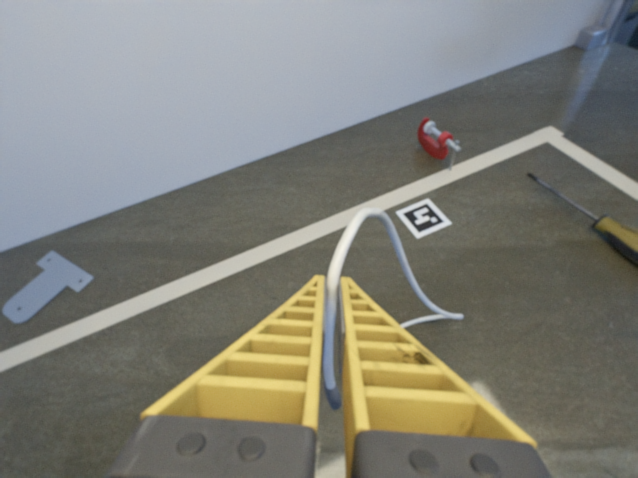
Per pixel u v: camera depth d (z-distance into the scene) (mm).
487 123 686
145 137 572
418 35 647
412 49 662
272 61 570
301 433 64
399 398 75
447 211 558
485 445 63
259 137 659
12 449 406
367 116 730
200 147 624
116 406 424
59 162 545
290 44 563
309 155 684
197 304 500
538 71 780
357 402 73
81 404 430
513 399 383
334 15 560
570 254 486
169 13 470
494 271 482
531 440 65
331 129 715
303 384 78
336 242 543
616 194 543
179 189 662
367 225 558
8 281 565
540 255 490
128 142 566
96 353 470
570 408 372
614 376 386
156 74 514
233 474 56
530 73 779
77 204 605
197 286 519
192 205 630
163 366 448
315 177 642
